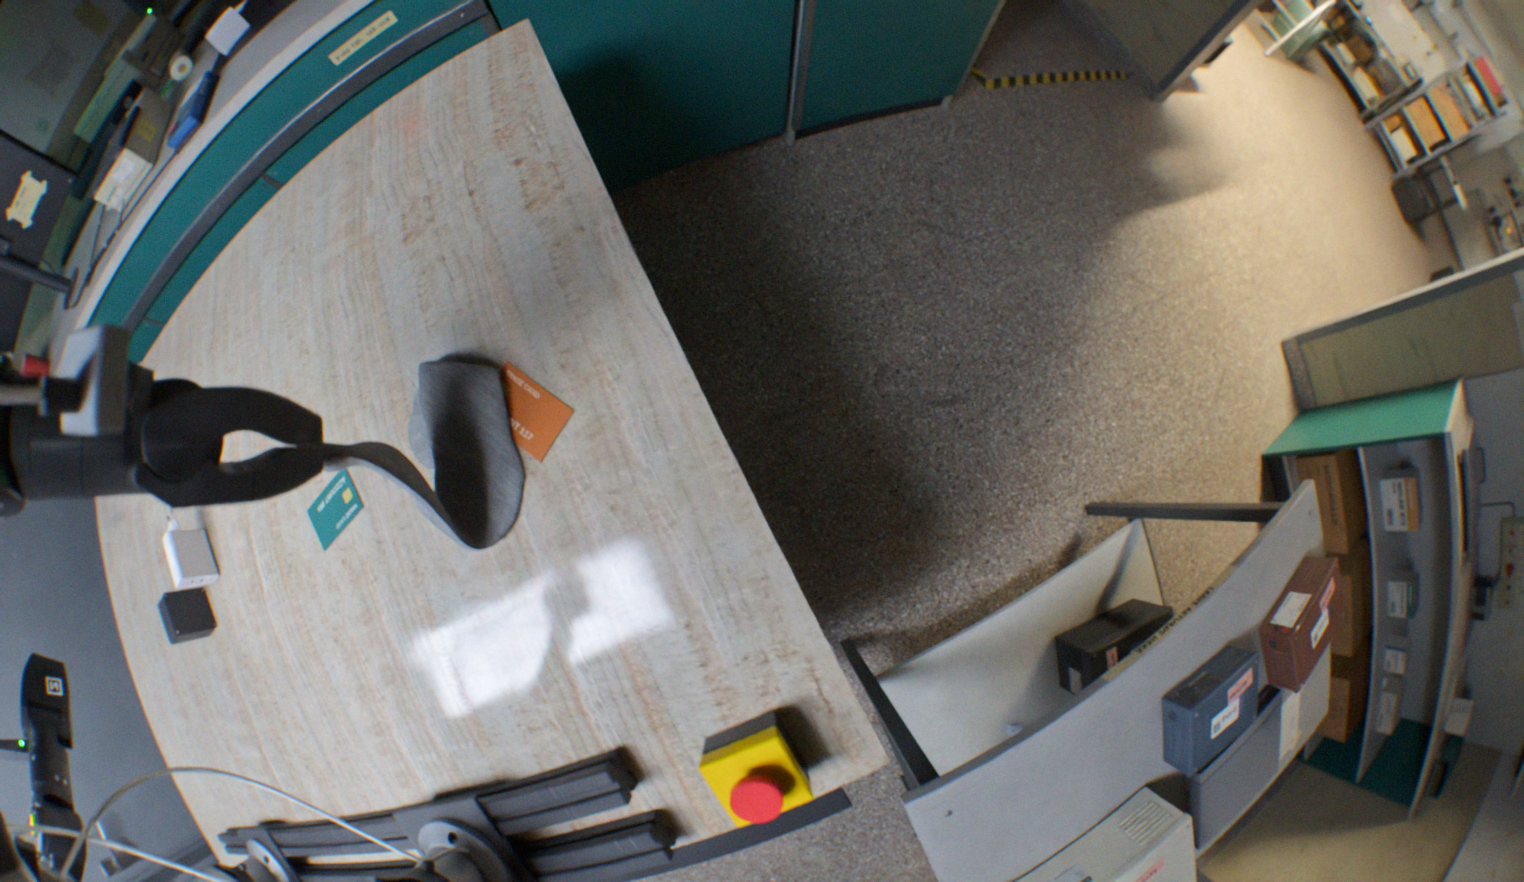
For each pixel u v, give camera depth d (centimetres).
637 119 95.8
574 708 38.1
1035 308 128.8
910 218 130.5
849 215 130.2
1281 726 46.7
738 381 125.5
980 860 45.7
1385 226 147.0
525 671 38.3
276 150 47.6
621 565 39.3
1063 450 125.3
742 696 38.5
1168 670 48.1
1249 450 126.7
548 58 68.1
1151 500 124.5
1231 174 138.4
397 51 48.1
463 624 38.5
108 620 46.1
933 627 120.8
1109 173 134.6
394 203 42.1
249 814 34.1
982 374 126.8
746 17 76.8
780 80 100.2
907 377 126.3
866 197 130.8
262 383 40.1
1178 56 112.0
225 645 36.9
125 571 36.5
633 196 129.9
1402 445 77.4
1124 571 98.9
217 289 41.2
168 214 37.7
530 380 40.3
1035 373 127.1
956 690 96.3
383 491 39.4
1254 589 49.1
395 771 36.7
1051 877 41.7
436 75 43.9
